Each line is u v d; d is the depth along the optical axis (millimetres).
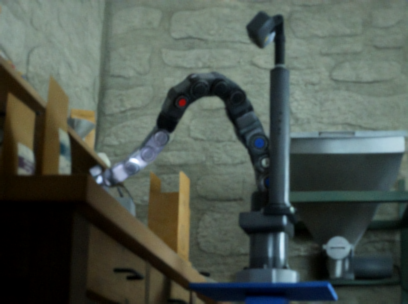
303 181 3467
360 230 3487
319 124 4054
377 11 4162
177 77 4222
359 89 4078
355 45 4129
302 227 3844
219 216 3999
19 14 3154
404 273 3719
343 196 3268
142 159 2227
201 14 4291
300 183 3471
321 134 3431
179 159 4104
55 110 1564
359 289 3821
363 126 4020
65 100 1650
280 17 2247
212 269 3940
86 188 1376
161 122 2201
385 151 3389
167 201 2686
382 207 3907
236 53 4205
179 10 4329
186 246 2751
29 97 2599
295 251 3904
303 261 3896
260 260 2154
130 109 4220
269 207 2091
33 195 1385
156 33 4311
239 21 4251
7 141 1631
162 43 4292
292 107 4090
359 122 4026
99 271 1562
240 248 3945
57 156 1532
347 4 4200
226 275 3923
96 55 4209
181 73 4230
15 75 2436
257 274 2115
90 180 1393
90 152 3212
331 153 3420
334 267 3340
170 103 2183
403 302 3685
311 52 4160
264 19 2218
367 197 3253
